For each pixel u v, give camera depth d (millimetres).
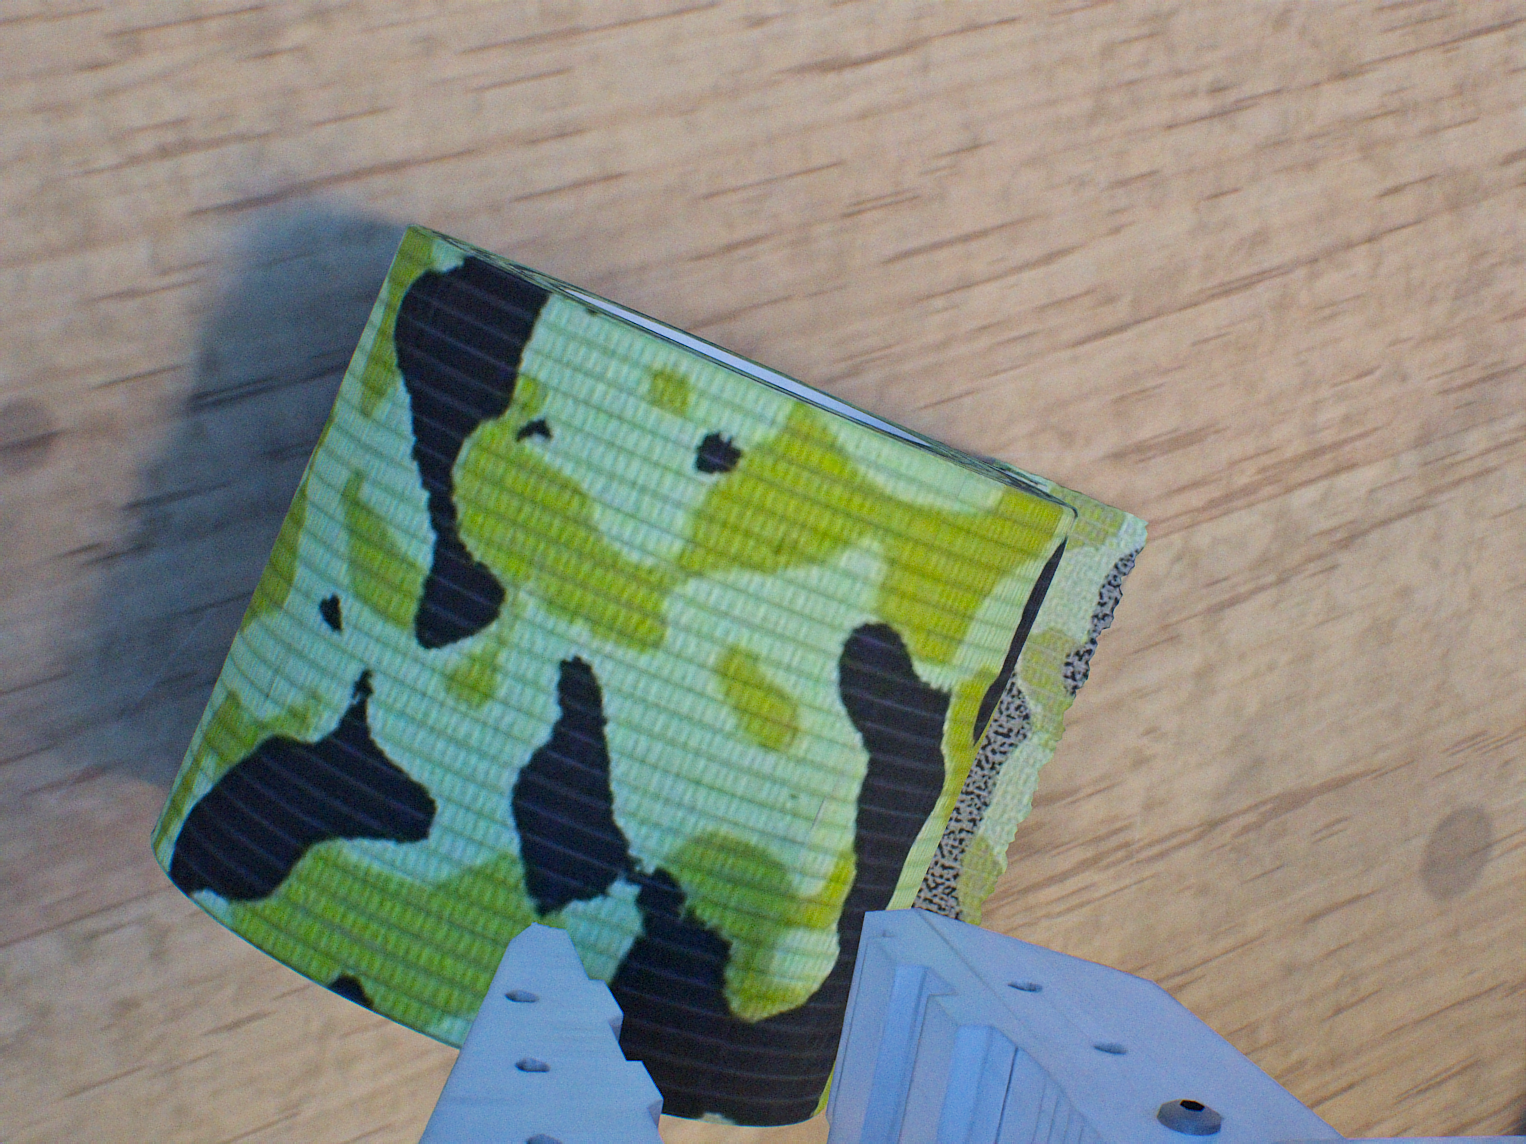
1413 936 357
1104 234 295
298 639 222
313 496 227
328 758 218
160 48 232
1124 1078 180
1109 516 305
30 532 238
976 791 305
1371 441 327
